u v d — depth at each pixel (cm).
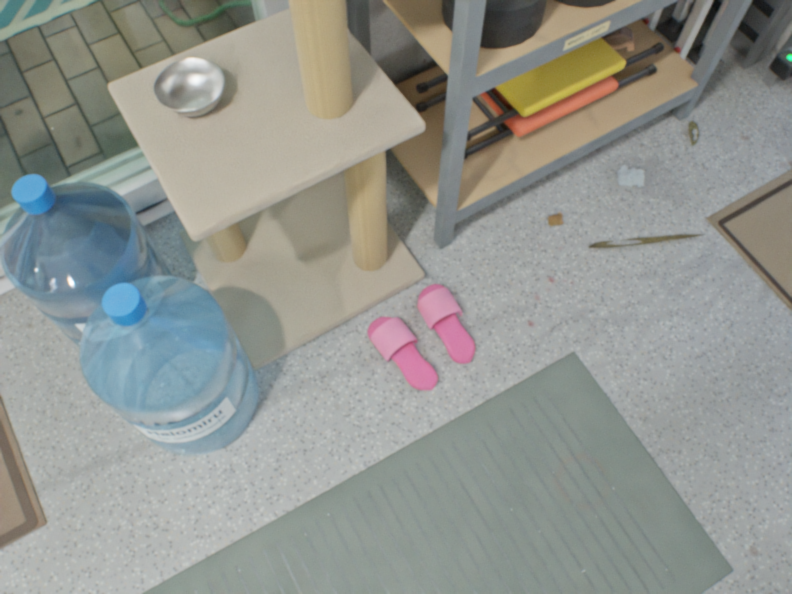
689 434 148.2
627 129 172.8
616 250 169.0
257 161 112.9
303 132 115.7
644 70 173.3
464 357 153.7
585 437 147.3
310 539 137.6
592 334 158.8
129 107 118.0
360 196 135.4
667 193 176.8
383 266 163.1
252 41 125.3
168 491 142.2
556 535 138.2
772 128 187.0
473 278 165.2
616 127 168.9
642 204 175.2
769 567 135.9
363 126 116.3
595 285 164.6
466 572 134.9
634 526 139.0
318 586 133.6
